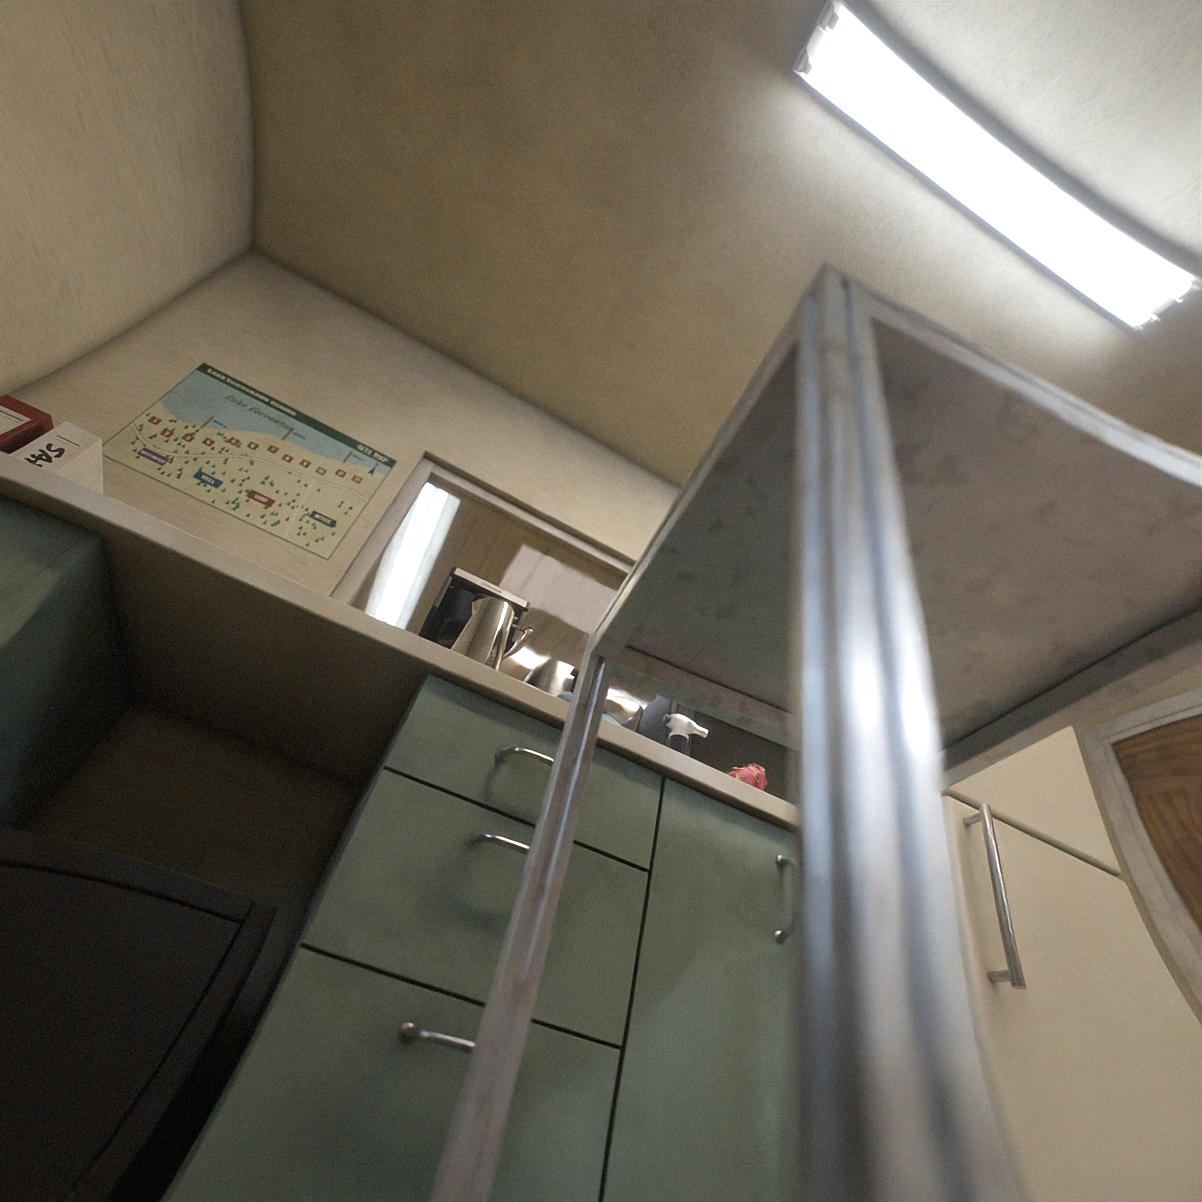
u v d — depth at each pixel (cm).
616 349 225.9
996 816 144.3
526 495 220.9
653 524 244.0
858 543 31.5
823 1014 20.1
